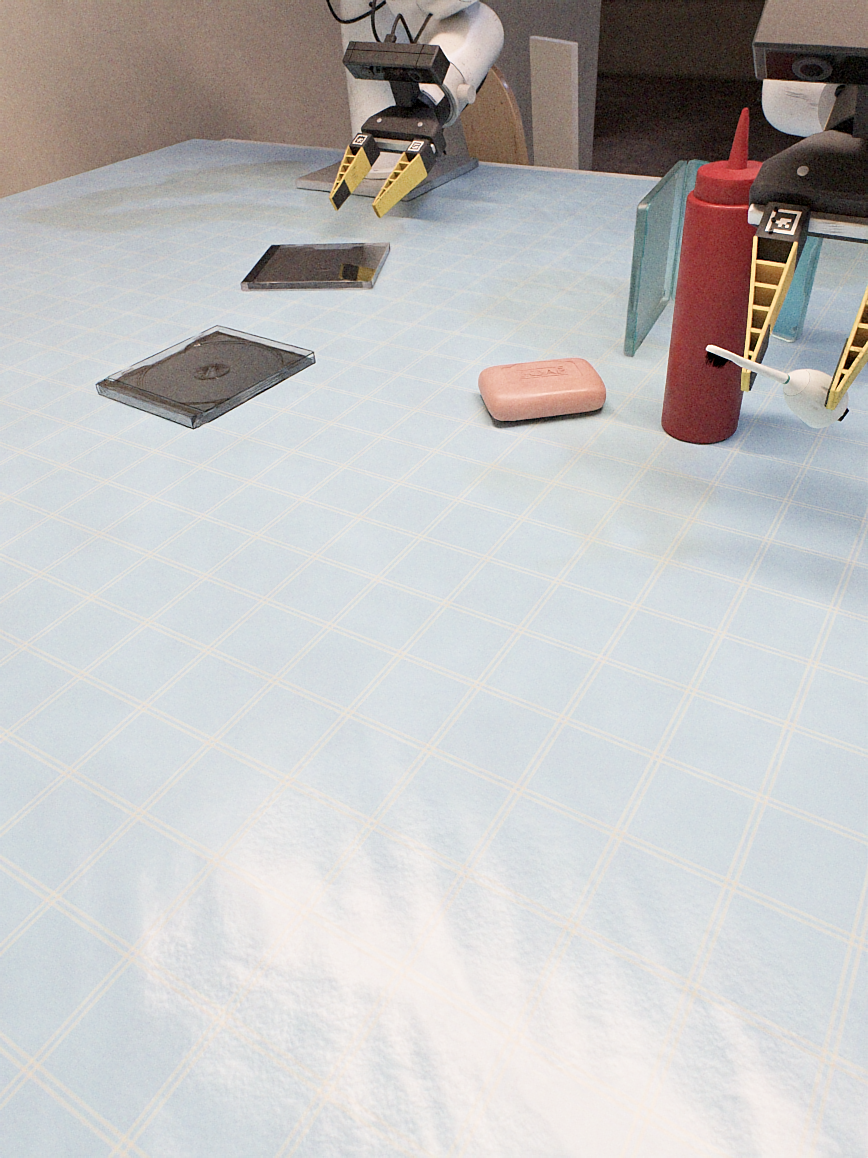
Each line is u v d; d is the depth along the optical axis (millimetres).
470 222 1044
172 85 1700
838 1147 268
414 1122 279
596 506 551
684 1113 277
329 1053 297
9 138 1459
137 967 325
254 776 394
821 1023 297
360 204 1132
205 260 984
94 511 578
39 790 394
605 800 374
